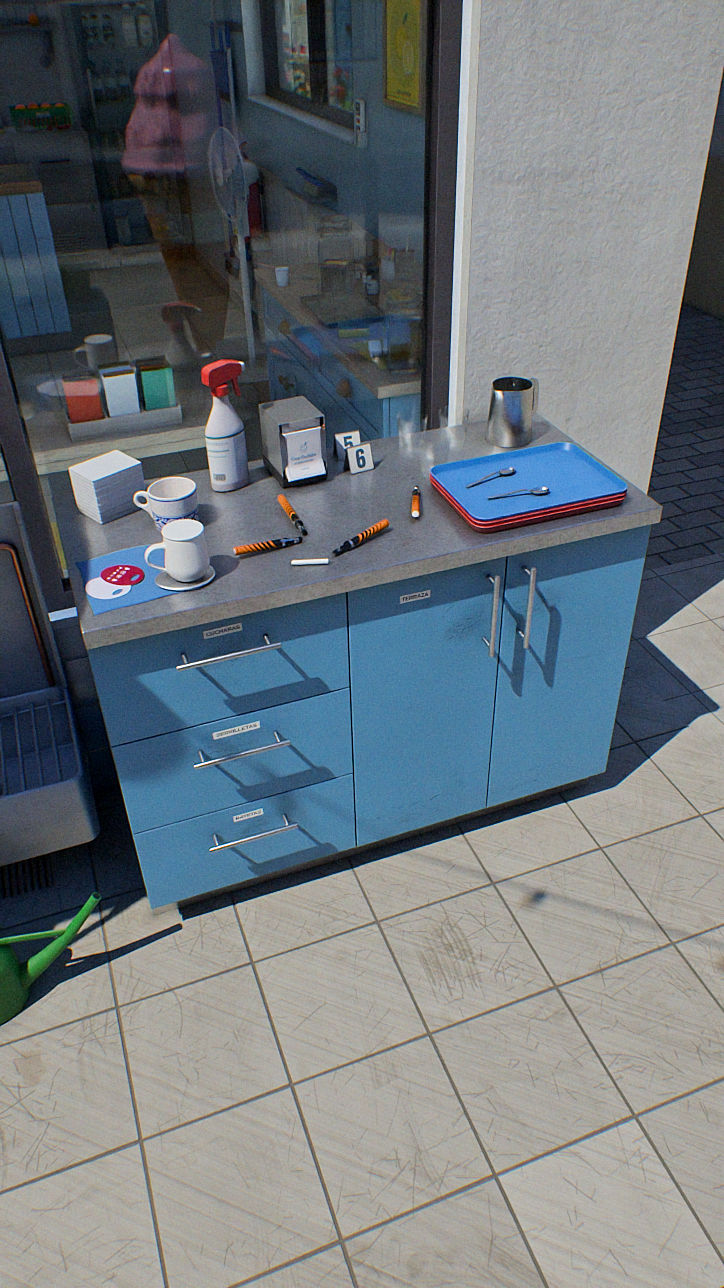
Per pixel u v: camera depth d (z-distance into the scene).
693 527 3.675
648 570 3.425
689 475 4.038
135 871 2.335
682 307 5.926
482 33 1.832
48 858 2.373
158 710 1.806
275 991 2.057
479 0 1.804
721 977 2.065
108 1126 1.826
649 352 2.399
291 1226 1.676
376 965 2.106
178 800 1.957
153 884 2.072
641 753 2.645
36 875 2.330
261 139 4.772
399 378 2.318
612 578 2.050
